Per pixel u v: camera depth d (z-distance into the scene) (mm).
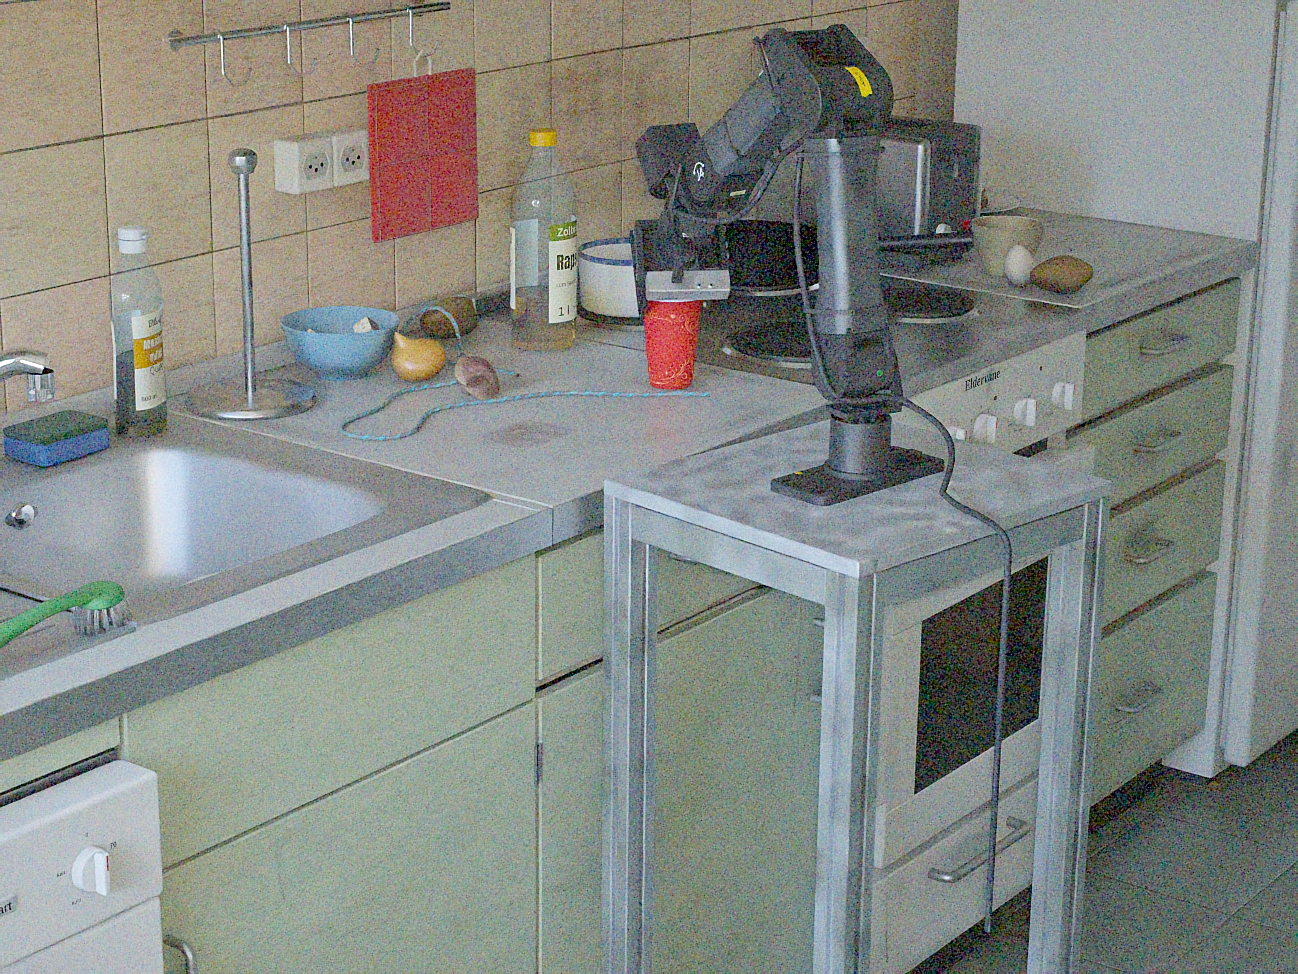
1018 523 2516
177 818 2259
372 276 3189
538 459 2731
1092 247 3782
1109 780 3824
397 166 3105
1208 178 3864
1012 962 3581
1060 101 3983
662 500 2537
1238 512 3981
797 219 2558
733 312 3370
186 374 2955
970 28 4049
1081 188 3996
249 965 2371
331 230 3115
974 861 3331
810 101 2506
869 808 2453
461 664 2538
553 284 3134
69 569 2721
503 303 3372
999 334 3275
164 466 2771
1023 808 3493
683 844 2923
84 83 2767
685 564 2820
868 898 2483
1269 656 4046
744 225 3643
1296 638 4124
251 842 2342
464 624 2530
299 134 3041
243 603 2300
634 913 2713
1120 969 3565
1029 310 3401
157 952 2202
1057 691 2668
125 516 2767
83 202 2797
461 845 2593
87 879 2098
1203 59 3826
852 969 2491
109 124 2806
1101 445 3592
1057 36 3961
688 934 2967
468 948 2634
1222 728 4077
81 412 2765
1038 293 3495
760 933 3096
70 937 2122
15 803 2093
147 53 2830
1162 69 3869
